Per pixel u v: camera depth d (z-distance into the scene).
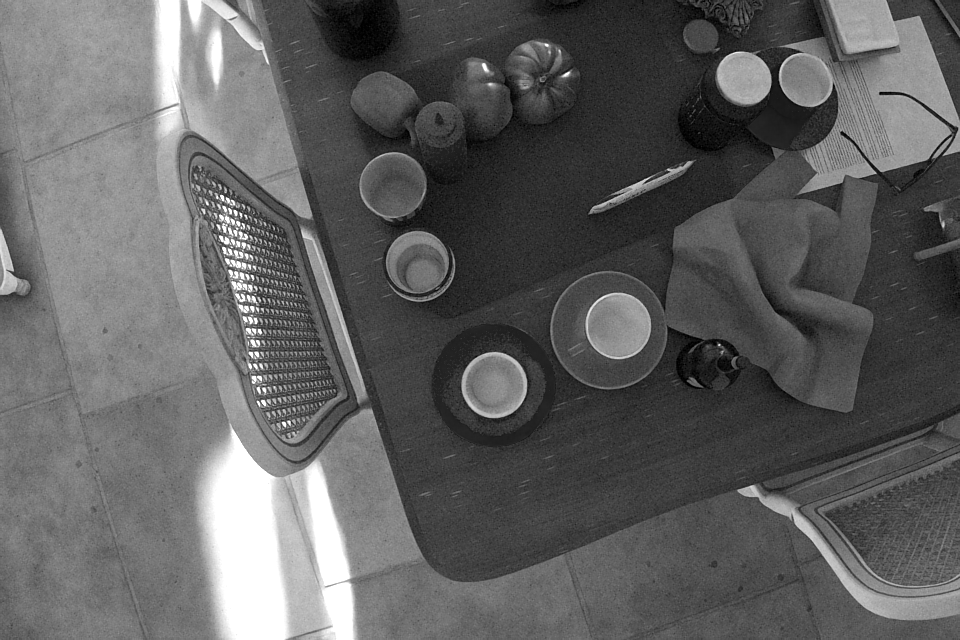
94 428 1.702
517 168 0.988
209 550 1.673
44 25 1.805
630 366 0.952
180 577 1.667
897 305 0.971
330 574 1.667
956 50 1.008
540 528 0.944
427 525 0.945
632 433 0.956
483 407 0.901
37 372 1.715
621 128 0.993
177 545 1.674
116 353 1.719
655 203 0.983
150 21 1.803
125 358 1.718
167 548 1.673
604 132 0.993
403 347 0.968
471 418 0.944
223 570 1.668
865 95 1.001
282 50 1.009
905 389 0.960
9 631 1.651
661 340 0.948
